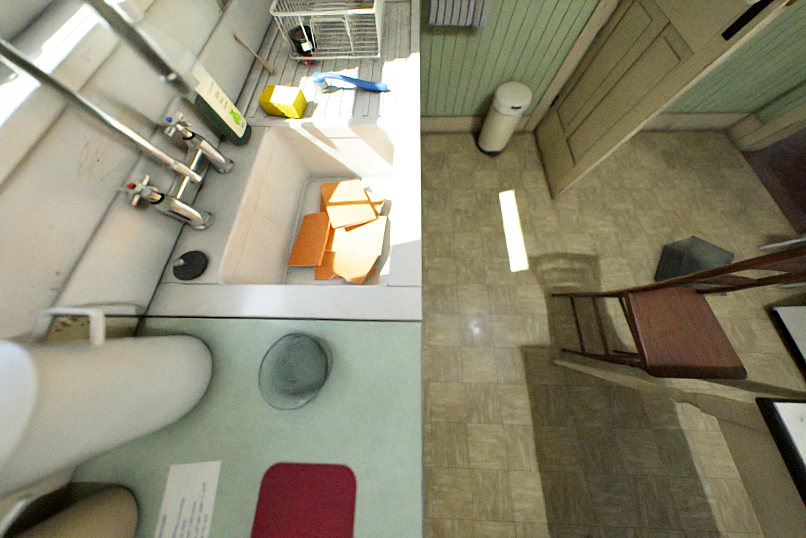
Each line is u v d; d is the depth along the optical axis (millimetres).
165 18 392
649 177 1526
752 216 1397
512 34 1141
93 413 201
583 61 1223
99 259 305
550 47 1192
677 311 781
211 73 473
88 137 300
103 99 314
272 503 272
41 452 174
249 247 461
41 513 264
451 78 1353
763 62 1242
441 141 1701
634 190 1492
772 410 424
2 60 213
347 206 584
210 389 321
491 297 1261
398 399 310
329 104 547
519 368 1128
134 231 344
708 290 770
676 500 933
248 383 322
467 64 1278
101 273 308
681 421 1030
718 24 686
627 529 906
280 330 348
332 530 262
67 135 282
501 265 1328
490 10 1054
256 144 494
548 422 1043
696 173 1527
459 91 1429
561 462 989
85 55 290
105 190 317
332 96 558
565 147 1358
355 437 296
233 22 530
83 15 306
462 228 1425
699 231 1371
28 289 254
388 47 626
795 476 398
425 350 1171
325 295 366
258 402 313
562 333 1182
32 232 256
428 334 1199
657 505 929
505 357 1148
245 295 370
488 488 964
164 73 223
